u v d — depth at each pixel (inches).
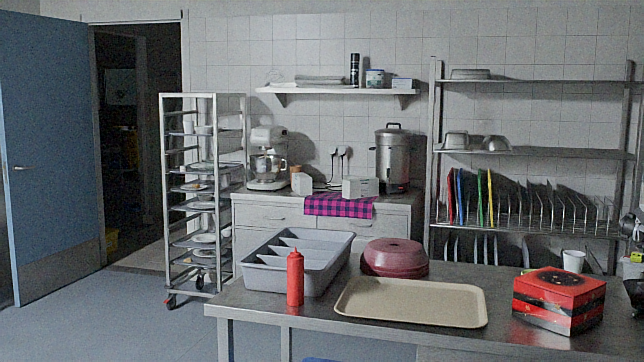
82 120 174.91
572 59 136.88
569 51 136.80
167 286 153.41
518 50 140.17
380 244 83.49
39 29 155.75
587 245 140.84
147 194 248.71
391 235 133.02
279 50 158.35
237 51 162.09
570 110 138.81
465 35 143.30
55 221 165.88
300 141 160.74
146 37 237.36
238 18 160.43
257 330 142.06
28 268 156.49
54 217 165.40
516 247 147.77
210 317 149.82
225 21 161.73
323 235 91.17
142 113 243.08
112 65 368.55
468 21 142.55
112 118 371.41
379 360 126.75
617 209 137.71
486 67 143.03
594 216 140.96
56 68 162.92
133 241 222.44
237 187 168.84
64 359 125.66
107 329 141.64
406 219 131.37
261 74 161.05
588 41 135.23
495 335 61.44
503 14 139.88
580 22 135.08
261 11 158.10
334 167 158.98
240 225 144.64
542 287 62.93
